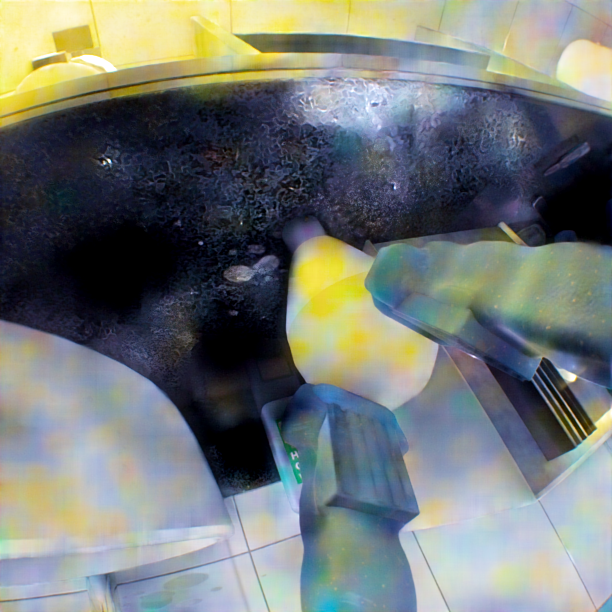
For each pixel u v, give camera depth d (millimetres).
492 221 245
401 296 77
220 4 581
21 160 101
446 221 224
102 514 92
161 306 191
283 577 327
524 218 259
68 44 502
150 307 188
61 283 150
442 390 155
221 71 125
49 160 106
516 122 171
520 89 170
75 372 127
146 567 318
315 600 53
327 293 121
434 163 178
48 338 131
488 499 131
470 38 800
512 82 182
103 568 263
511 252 53
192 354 239
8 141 94
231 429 385
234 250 179
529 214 257
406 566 60
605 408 134
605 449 427
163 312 195
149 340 210
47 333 137
